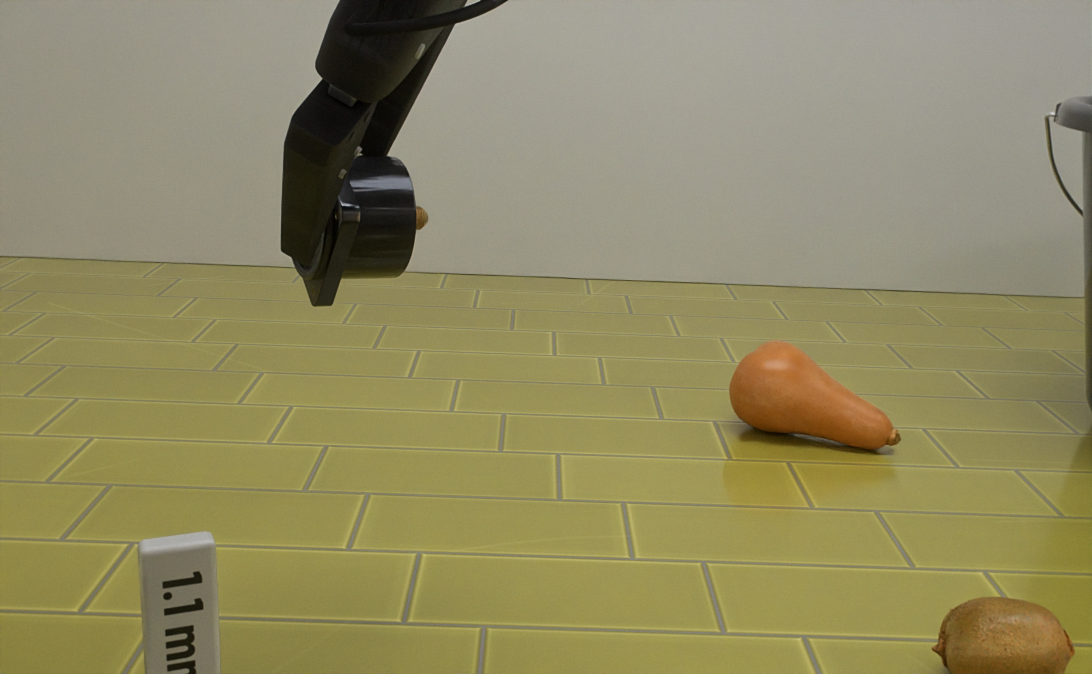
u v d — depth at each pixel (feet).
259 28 4.128
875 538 2.297
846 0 4.125
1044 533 2.353
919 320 3.992
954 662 1.738
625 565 2.140
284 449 2.616
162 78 4.171
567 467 2.584
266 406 2.884
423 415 2.869
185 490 2.379
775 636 1.918
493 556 2.153
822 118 4.236
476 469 2.551
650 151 4.261
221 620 1.893
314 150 1.342
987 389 3.268
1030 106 4.233
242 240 4.334
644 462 2.632
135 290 3.937
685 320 3.860
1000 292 4.421
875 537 2.301
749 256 4.372
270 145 4.240
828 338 3.718
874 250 4.371
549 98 4.206
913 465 2.684
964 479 2.614
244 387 3.016
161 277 4.130
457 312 3.835
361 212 1.684
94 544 2.132
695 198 4.310
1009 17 4.147
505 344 3.498
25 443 2.586
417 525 2.266
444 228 4.330
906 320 3.984
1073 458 2.771
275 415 2.825
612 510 2.373
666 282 4.389
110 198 4.285
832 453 2.736
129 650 1.796
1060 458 2.767
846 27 4.150
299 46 4.146
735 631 1.928
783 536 2.288
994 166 4.291
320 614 1.925
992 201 4.326
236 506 2.315
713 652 1.862
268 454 2.584
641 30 4.145
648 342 3.585
